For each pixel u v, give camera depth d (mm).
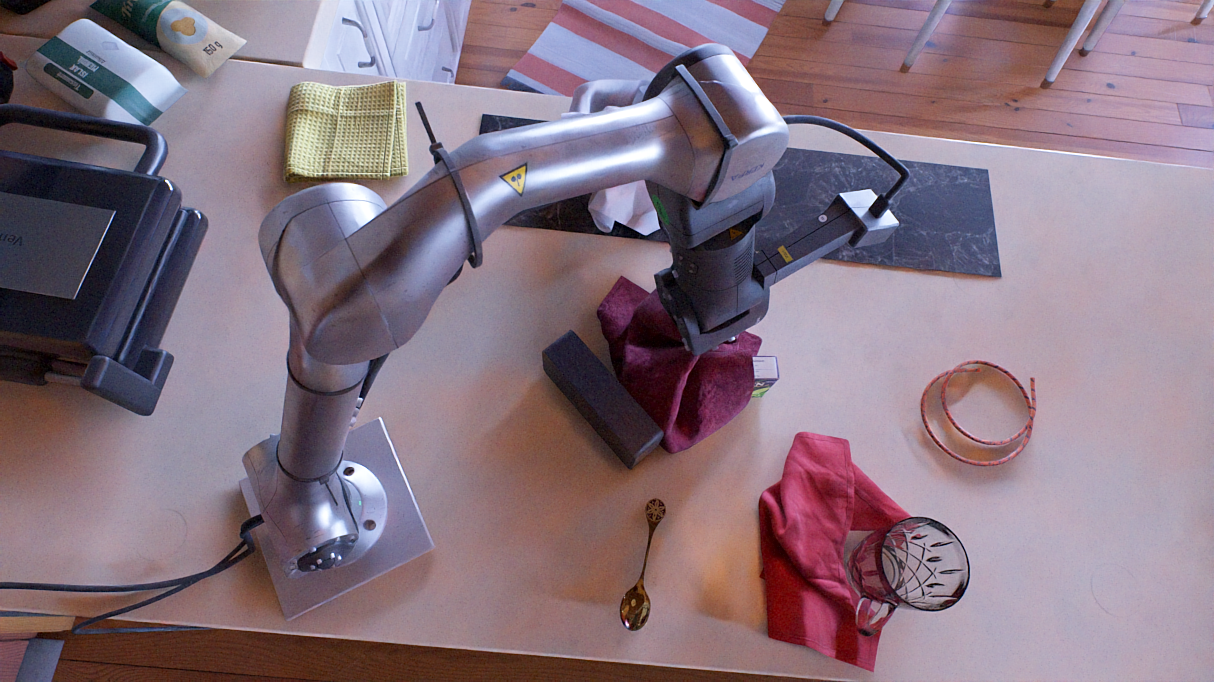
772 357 759
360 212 354
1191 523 799
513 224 876
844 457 786
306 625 702
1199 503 808
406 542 728
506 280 850
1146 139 2143
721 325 644
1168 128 2164
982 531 780
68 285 697
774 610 726
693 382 746
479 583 727
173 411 768
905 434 814
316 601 703
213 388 780
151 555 716
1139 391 853
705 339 643
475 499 756
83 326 684
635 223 847
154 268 770
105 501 731
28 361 689
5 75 877
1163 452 828
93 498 731
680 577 742
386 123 908
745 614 733
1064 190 951
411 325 368
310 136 889
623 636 718
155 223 736
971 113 2134
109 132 784
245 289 823
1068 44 2057
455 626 711
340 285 328
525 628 715
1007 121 2132
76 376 701
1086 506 798
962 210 927
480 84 2052
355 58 1187
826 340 850
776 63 2153
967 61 2206
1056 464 814
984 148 967
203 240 842
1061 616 754
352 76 940
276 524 600
